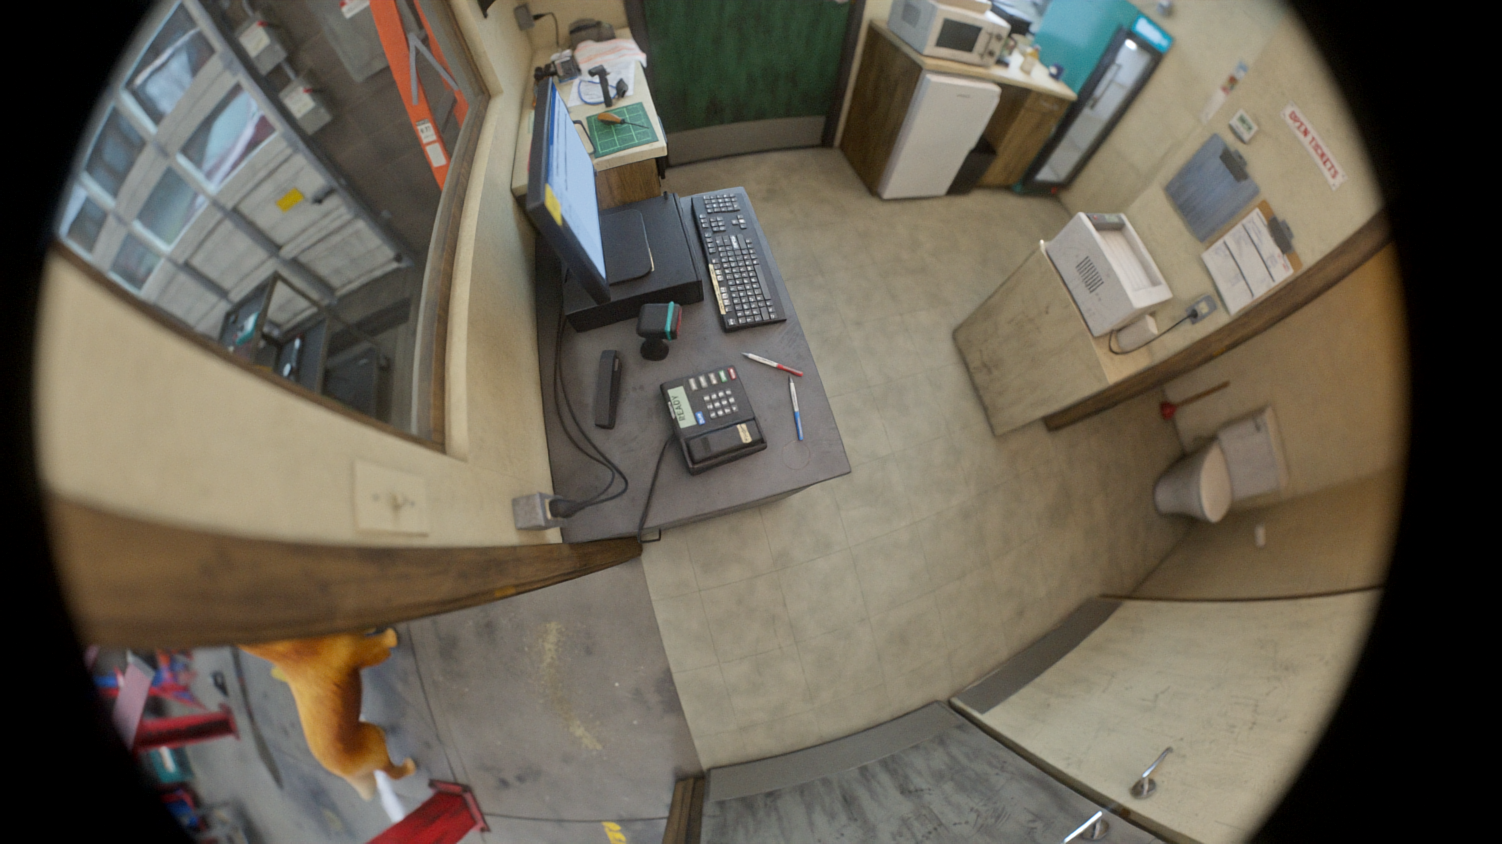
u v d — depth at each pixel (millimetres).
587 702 1238
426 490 395
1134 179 1427
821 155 2150
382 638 1183
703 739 1192
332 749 662
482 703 1204
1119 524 1386
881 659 1285
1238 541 823
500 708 1203
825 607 1368
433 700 1183
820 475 809
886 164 1799
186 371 107
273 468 183
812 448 828
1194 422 1383
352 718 824
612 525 780
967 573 1381
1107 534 1376
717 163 2118
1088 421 1578
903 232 1944
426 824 713
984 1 928
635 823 1034
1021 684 1012
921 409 1619
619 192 1010
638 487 806
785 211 1981
